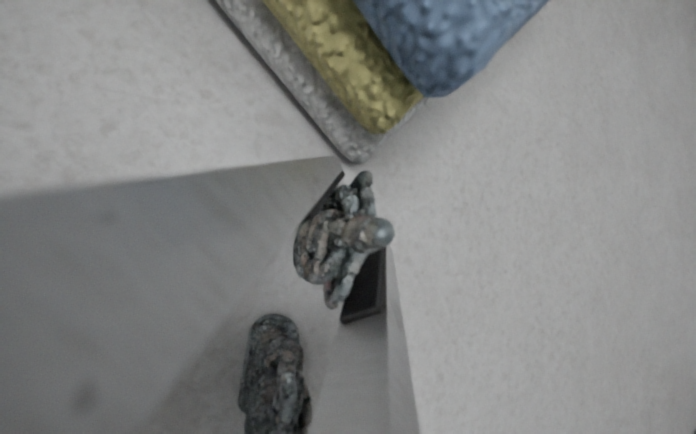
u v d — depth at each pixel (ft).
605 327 0.488
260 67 0.252
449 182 0.345
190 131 0.226
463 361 0.342
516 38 0.414
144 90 0.214
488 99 0.382
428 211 0.328
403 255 0.310
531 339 0.400
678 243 0.640
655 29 0.636
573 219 0.459
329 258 0.172
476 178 0.365
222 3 0.214
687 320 0.643
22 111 0.184
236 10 0.208
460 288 0.345
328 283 0.186
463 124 0.359
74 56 0.197
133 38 0.212
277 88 0.258
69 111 0.195
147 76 0.215
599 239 0.492
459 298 0.344
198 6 0.232
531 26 0.432
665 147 0.632
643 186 0.575
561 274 0.438
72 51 0.197
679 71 0.688
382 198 0.302
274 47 0.210
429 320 0.322
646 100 0.599
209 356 0.225
